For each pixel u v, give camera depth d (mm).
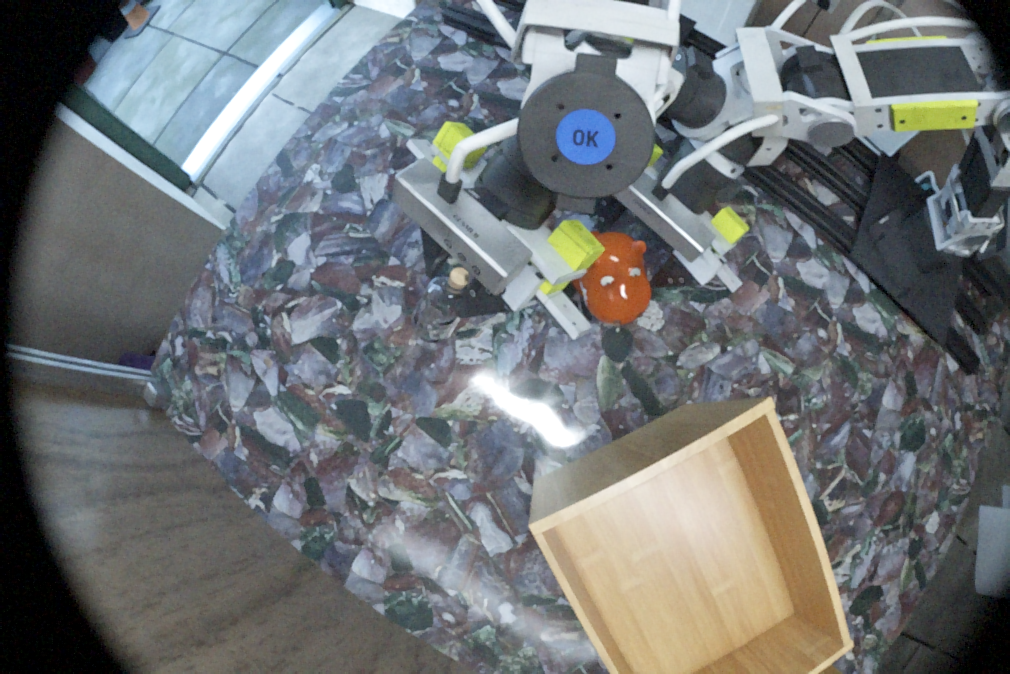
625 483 331
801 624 383
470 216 270
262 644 327
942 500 543
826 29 1287
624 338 583
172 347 583
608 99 193
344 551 544
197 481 497
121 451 400
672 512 432
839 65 284
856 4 1081
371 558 544
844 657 509
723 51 331
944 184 1461
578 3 206
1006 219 976
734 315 587
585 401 572
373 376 577
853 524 544
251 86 1573
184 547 365
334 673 359
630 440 505
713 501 433
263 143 1538
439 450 564
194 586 326
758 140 357
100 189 772
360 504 554
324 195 613
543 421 569
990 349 578
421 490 557
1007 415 1368
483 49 648
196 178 1524
